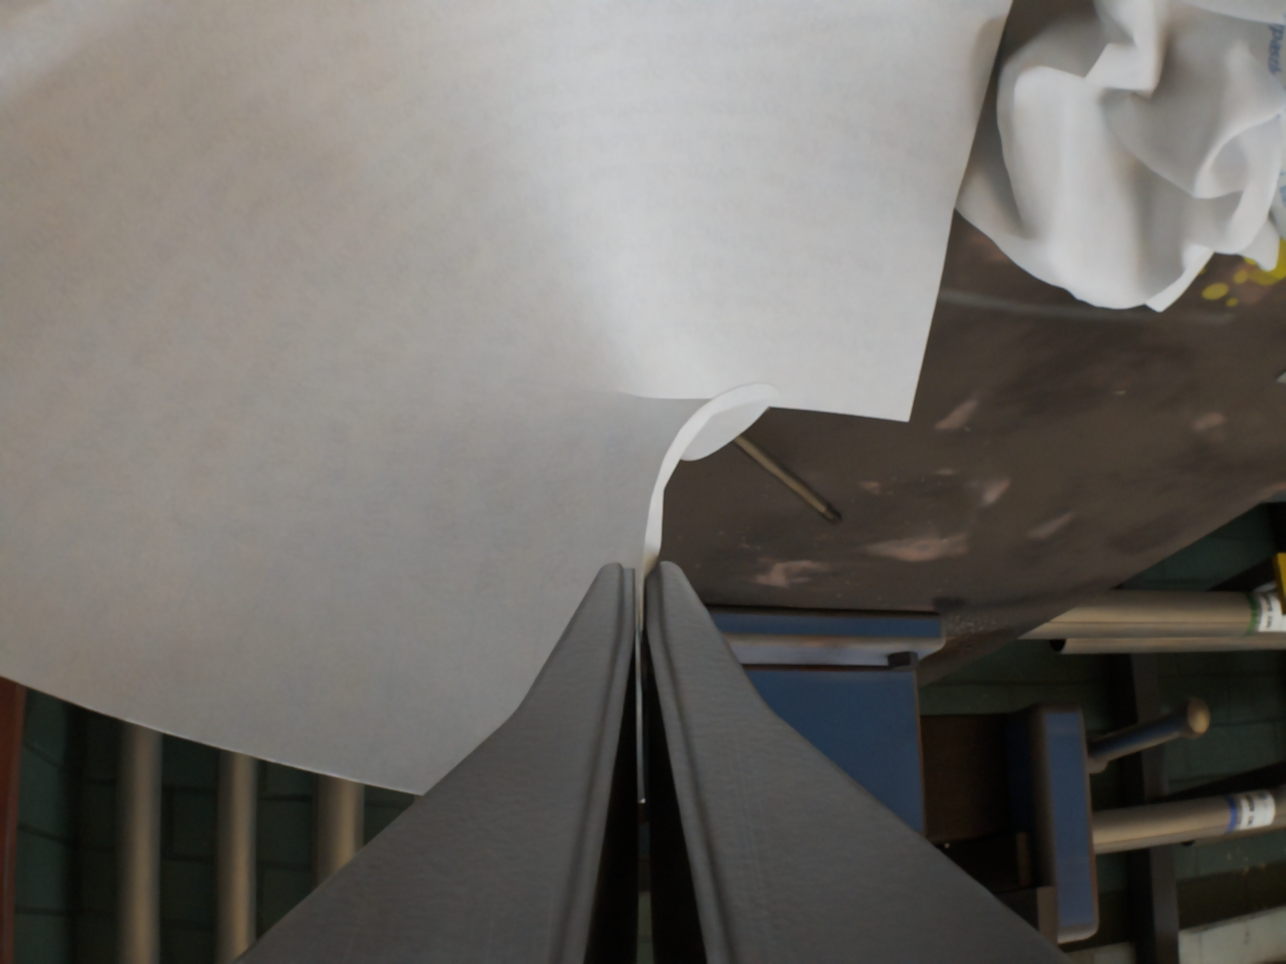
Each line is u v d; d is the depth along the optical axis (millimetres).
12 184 120
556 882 51
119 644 98
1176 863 1474
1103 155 180
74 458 117
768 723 66
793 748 63
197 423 131
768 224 206
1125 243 190
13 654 92
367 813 1248
